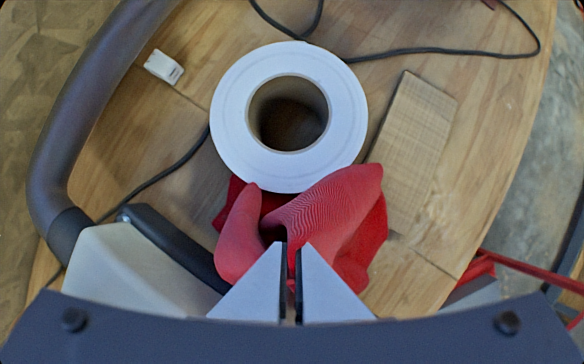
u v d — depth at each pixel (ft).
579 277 2.896
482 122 1.257
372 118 1.279
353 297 0.276
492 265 3.182
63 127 0.846
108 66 0.870
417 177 1.207
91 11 0.920
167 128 1.314
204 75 1.310
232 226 0.639
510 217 3.655
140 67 1.327
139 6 0.837
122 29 0.840
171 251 1.078
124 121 1.324
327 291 0.287
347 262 1.052
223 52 1.307
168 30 1.321
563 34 3.597
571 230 3.582
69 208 0.893
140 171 1.317
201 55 1.312
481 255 3.451
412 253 1.266
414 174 1.208
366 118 0.936
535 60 1.240
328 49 1.288
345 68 0.940
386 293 1.268
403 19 1.275
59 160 0.878
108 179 1.325
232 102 0.949
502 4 1.227
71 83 0.825
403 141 1.211
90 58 0.826
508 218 3.656
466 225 1.256
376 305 1.269
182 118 1.311
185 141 1.309
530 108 1.241
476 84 1.259
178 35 1.318
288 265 0.349
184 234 1.252
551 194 3.617
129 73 1.327
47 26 0.745
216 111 0.952
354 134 0.935
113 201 1.322
